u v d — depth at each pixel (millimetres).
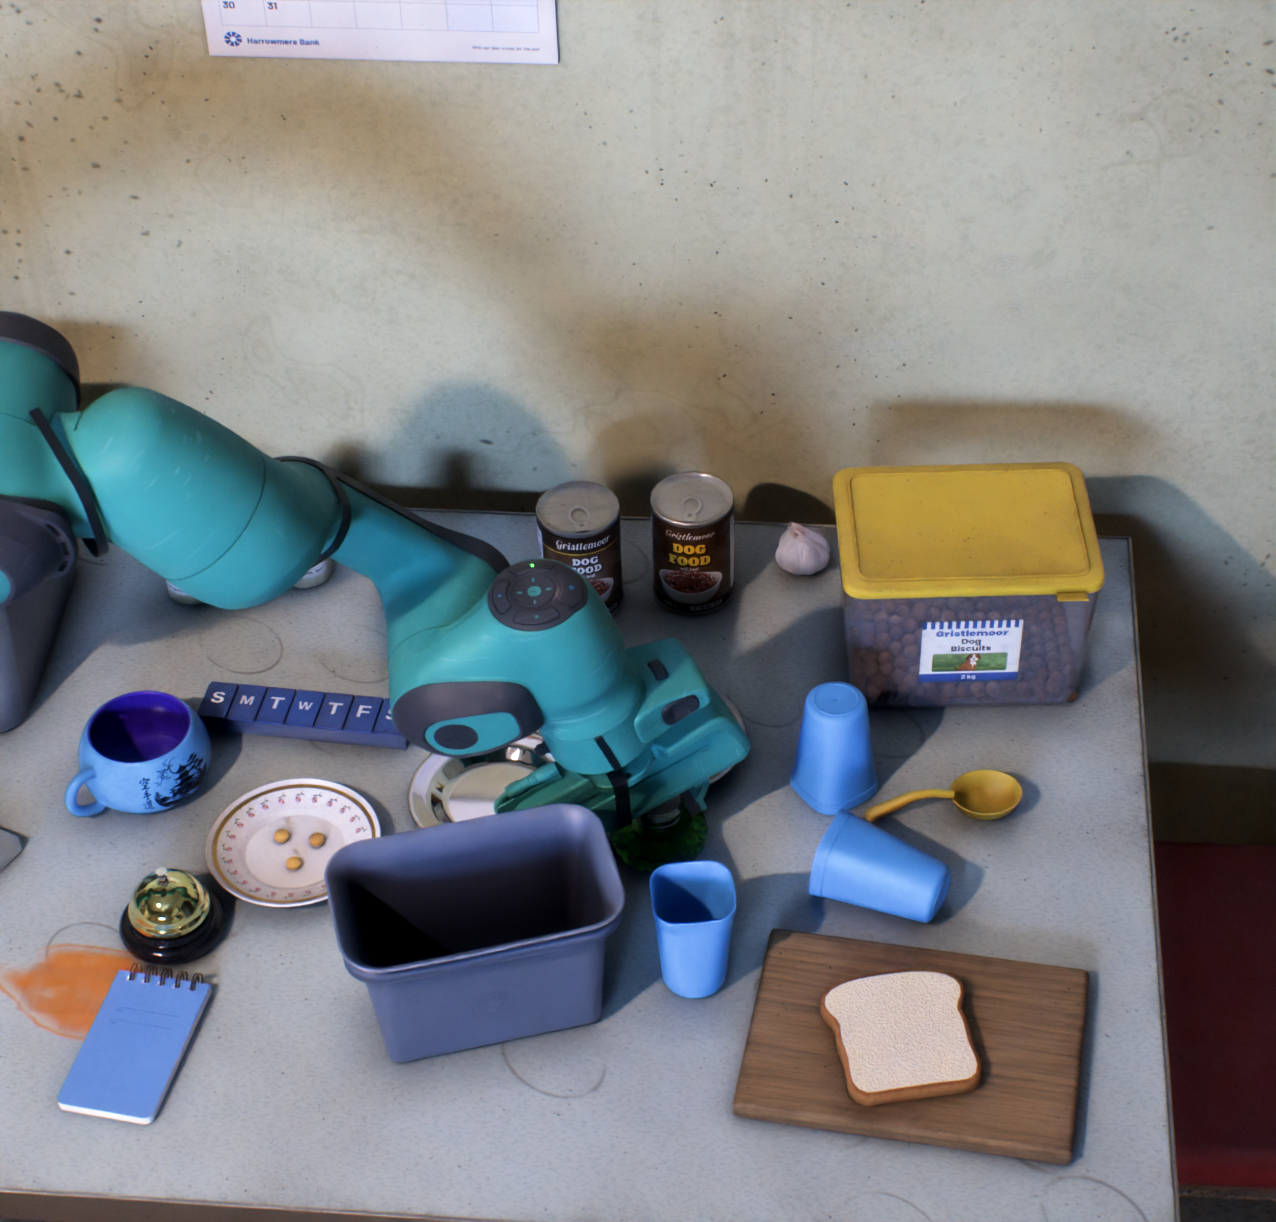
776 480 2449
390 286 2339
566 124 2208
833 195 2230
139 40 2192
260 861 2103
